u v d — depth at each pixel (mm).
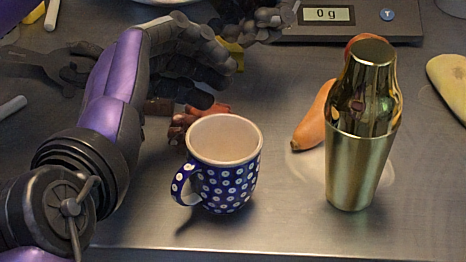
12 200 687
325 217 1007
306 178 1056
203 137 1001
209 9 1336
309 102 1169
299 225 996
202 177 953
